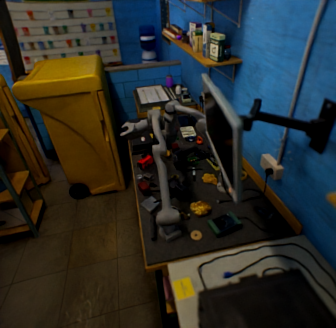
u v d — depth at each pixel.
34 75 2.293
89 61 2.412
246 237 1.238
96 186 2.683
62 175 3.070
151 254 1.188
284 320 0.770
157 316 1.697
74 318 1.727
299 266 1.083
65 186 2.891
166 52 3.832
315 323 0.769
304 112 1.090
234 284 0.860
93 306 1.777
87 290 1.872
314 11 0.973
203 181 1.606
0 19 2.578
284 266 1.085
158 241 1.246
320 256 1.118
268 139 1.400
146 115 2.478
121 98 3.140
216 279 1.052
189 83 2.818
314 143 1.048
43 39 4.008
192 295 1.004
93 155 2.463
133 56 4.432
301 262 1.098
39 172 2.844
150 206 1.416
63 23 3.944
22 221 2.250
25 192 2.351
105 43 4.189
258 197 1.455
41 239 2.286
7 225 2.234
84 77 2.016
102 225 2.373
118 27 4.141
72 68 2.230
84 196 2.674
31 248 2.213
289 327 0.758
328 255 1.103
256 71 1.413
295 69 1.104
